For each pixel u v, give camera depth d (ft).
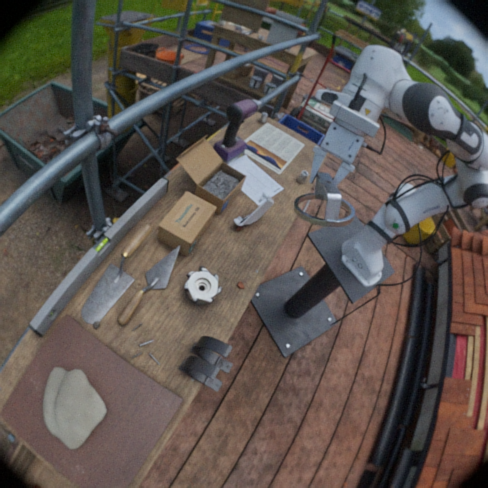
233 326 2.454
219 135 3.756
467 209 11.056
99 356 1.937
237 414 4.340
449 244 6.739
